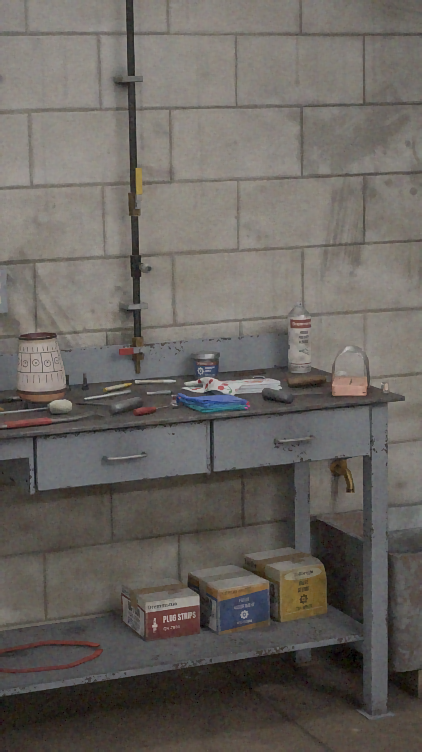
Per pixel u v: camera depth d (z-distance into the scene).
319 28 4.761
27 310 4.542
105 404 4.211
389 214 4.935
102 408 4.216
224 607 4.486
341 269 4.899
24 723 4.469
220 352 4.729
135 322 4.597
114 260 4.620
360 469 5.020
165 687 4.726
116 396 4.385
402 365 5.026
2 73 4.421
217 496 4.847
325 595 4.664
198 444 4.139
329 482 4.985
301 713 4.509
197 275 4.723
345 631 4.508
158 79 4.593
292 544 4.849
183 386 4.521
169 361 4.672
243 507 4.888
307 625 4.565
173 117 4.628
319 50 4.770
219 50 4.651
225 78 4.670
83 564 4.714
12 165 4.467
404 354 5.024
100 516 4.714
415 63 4.897
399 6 4.850
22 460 4.041
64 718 4.501
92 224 4.579
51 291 4.562
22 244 4.510
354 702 4.584
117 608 4.776
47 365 4.161
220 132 4.689
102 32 4.513
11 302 4.521
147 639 4.448
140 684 4.754
